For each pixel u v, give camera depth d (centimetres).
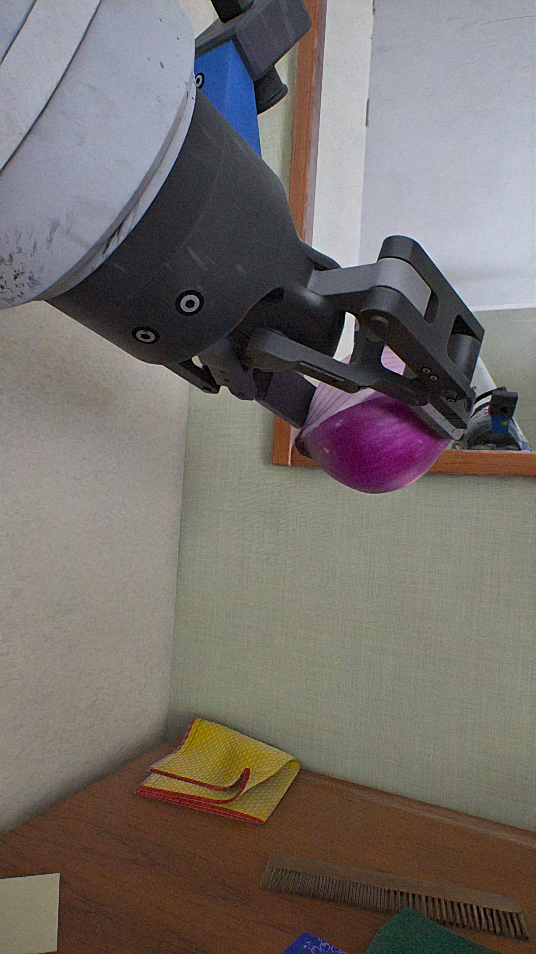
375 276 18.5
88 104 13.4
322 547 66.0
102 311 18.1
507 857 50.4
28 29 12.1
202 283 17.8
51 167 13.6
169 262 17.0
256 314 21.1
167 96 14.5
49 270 15.4
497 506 58.7
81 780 60.6
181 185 16.2
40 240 14.7
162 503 70.2
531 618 57.0
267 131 71.1
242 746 61.5
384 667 62.6
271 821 53.6
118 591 64.2
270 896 43.8
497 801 57.6
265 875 45.5
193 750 63.5
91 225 14.7
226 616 70.5
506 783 57.3
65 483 56.8
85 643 60.2
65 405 56.4
